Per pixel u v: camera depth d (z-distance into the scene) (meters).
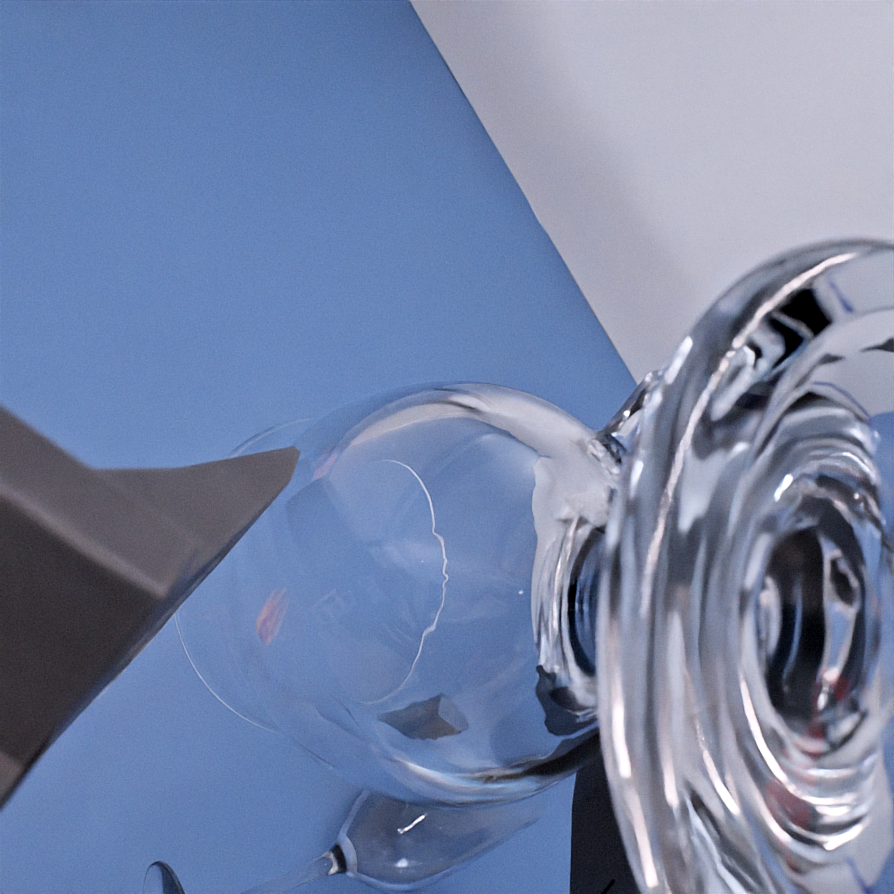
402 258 0.656
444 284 0.677
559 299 0.783
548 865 0.489
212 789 0.386
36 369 0.421
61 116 0.502
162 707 0.388
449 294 0.675
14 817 0.332
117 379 0.448
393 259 0.648
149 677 0.390
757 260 0.694
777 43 0.635
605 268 0.792
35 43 0.513
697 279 0.734
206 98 0.591
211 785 0.386
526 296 0.748
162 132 0.549
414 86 0.784
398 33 0.808
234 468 0.096
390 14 0.815
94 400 0.434
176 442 0.454
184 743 0.387
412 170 0.720
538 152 0.803
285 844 0.396
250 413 0.495
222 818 0.383
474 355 0.661
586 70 0.745
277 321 0.541
